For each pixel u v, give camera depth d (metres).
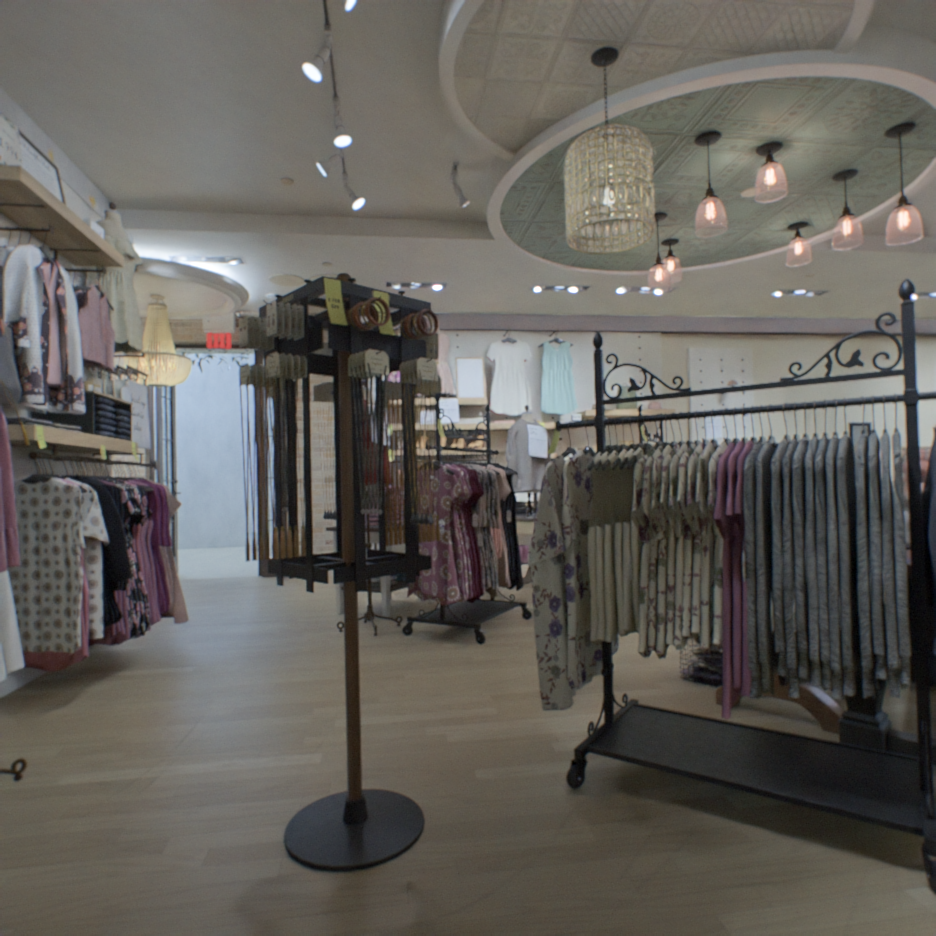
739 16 2.666
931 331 8.596
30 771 2.277
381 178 4.286
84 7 2.707
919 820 1.596
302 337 1.658
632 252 5.326
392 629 4.360
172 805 2.005
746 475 1.774
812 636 1.683
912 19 2.904
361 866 1.647
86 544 3.012
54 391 3.281
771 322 8.260
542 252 5.273
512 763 2.243
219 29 2.857
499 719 2.661
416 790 2.063
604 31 2.735
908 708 2.669
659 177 4.007
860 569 1.630
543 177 3.968
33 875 1.657
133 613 3.434
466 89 3.114
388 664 3.515
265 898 1.540
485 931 1.408
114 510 3.149
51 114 3.467
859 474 1.647
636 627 2.057
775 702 2.778
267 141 3.792
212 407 10.777
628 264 5.623
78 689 3.209
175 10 2.737
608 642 2.269
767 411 1.951
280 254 5.247
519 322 7.776
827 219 4.737
